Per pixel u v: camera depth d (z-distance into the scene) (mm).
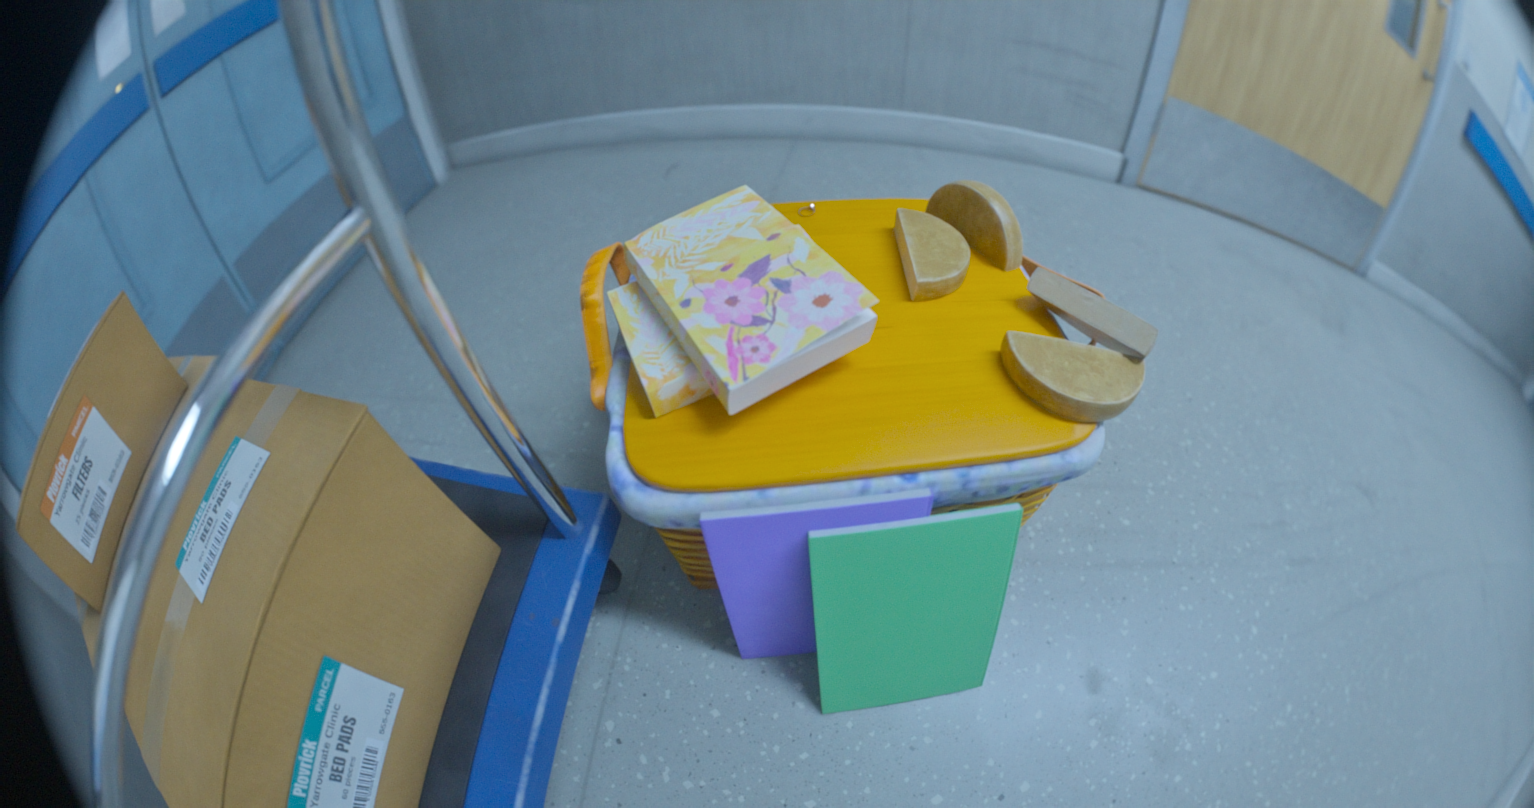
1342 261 1133
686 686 483
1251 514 586
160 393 188
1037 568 560
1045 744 435
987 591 413
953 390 414
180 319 475
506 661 336
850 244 543
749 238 415
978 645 444
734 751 443
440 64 1076
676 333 391
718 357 358
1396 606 443
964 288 498
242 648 133
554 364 764
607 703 466
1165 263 979
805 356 370
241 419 229
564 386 735
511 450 304
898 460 373
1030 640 508
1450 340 1007
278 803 118
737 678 490
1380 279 1090
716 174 1161
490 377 751
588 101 1238
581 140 1335
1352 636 438
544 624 358
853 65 1120
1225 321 862
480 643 340
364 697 219
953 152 1267
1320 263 1129
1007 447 379
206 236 503
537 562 391
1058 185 1179
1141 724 434
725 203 441
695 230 423
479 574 360
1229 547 557
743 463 371
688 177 1157
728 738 451
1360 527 548
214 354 601
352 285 984
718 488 363
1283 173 1006
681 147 1288
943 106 1176
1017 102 1123
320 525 200
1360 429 684
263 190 646
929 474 373
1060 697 465
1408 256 957
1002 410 401
